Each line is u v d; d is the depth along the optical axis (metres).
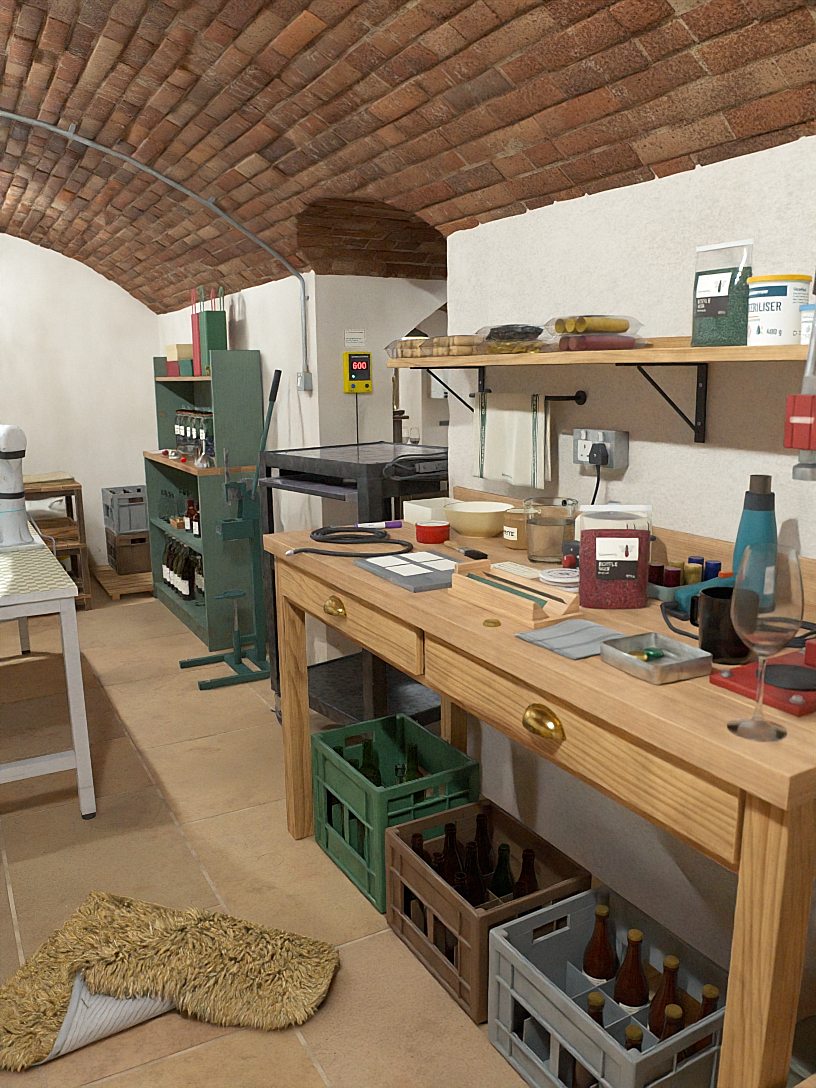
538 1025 1.599
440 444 7.062
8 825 2.556
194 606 4.632
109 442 5.797
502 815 2.087
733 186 1.645
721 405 1.736
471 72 1.829
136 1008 1.729
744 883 1.008
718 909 1.879
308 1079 1.606
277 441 4.009
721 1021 1.395
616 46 1.547
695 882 1.935
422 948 1.925
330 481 2.962
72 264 5.495
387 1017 1.768
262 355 4.068
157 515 5.118
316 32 1.927
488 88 1.856
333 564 1.969
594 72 1.635
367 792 2.092
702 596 1.263
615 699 1.146
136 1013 1.726
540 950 1.703
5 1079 1.596
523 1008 1.708
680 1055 1.414
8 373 5.420
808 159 1.496
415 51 1.846
